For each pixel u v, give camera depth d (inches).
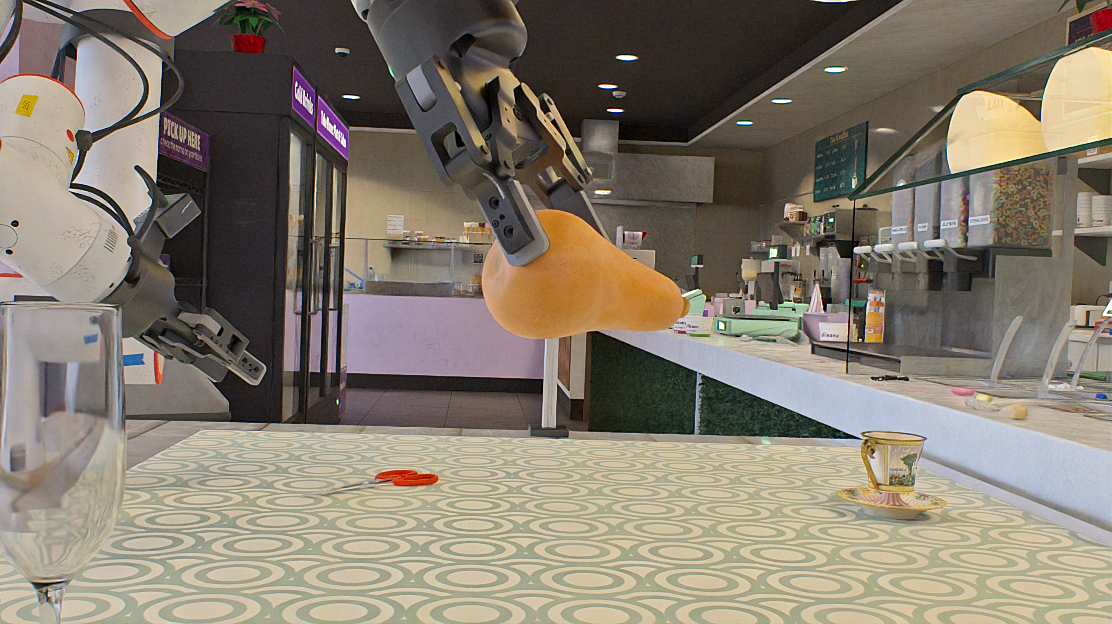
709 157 466.39
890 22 260.98
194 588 31.16
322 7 298.65
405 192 492.06
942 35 272.08
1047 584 35.25
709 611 30.77
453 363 394.89
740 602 31.78
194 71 182.24
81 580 31.58
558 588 32.50
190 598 30.20
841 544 39.68
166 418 118.62
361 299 391.70
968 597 33.31
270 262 184.11
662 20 298.46
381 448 57.88
